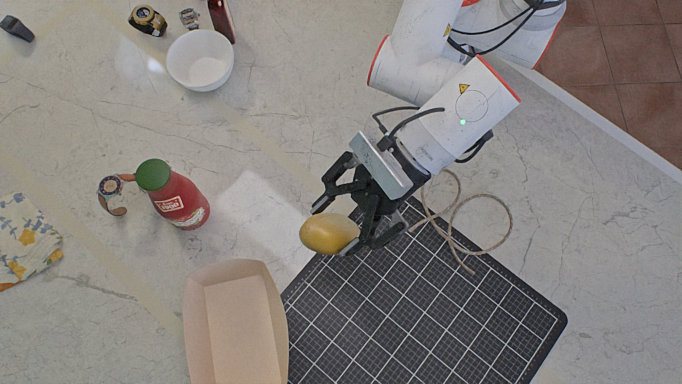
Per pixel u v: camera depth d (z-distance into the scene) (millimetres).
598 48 2100
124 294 877
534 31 822
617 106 2006
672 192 978
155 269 894
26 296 870
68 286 879
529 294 898
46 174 948
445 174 976
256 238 919
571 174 984
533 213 954
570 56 2082
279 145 985
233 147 980
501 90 540
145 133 984
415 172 592
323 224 655
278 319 842
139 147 974
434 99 580
